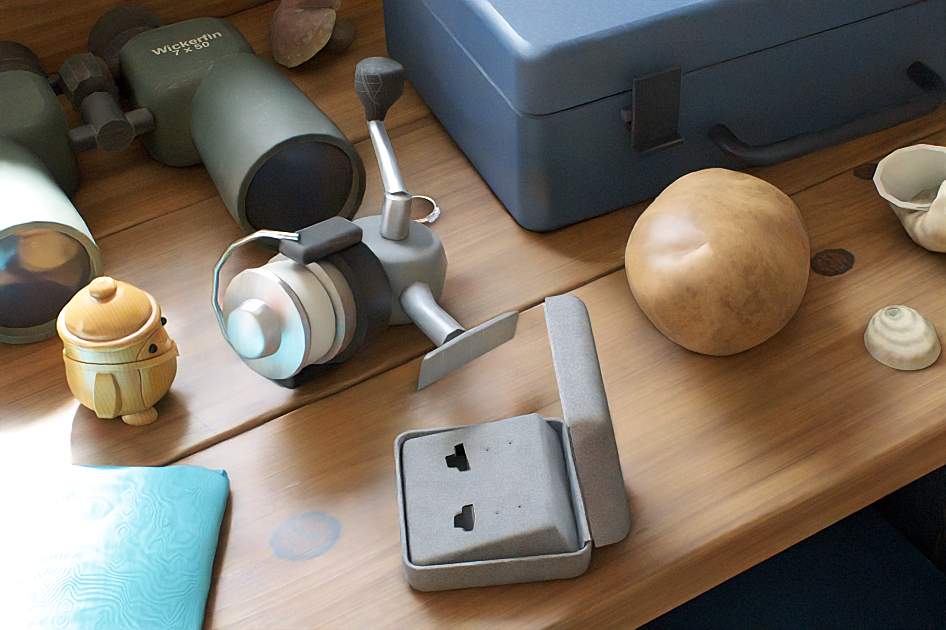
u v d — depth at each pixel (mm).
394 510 614
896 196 718
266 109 709
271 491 624
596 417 533
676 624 1071
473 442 611
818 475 619
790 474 620
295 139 691
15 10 812
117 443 646
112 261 731
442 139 790
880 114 727
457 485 598
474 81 726
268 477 629
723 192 650
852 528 1127
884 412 643
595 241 728
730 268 617
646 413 647
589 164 713
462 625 573
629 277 642
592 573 588
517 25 680
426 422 648
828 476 619
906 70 764
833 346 672
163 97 745
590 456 540
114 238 743
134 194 767
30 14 817
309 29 815
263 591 588
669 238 629
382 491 622
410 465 611
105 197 766
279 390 665
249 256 729
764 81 727
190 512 598
